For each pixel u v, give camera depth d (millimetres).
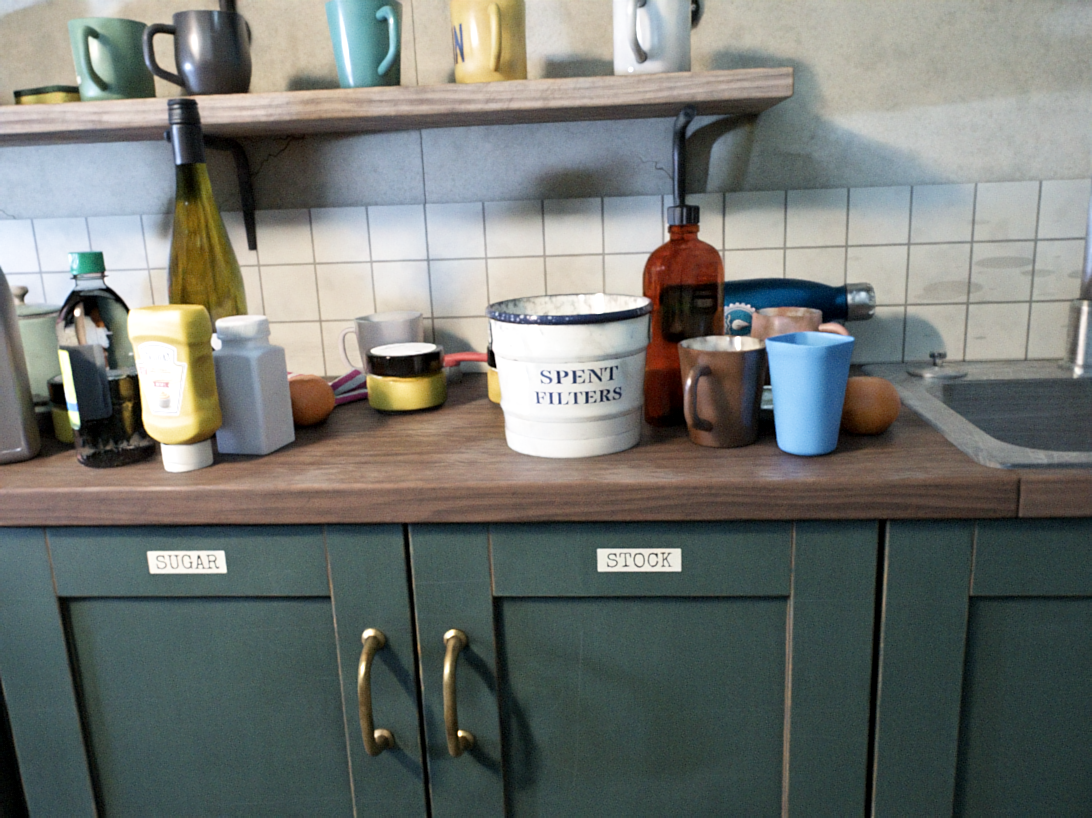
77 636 835
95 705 852
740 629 783
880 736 788
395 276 1167
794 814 813
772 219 1113
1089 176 1081
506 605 794
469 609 789
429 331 1180
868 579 754
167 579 805
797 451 779
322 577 793
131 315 788
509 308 879
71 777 864
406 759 830
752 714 801
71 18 1129
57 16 1130
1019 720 783
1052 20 1044
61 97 1030
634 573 769
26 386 857
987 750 792
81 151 1168
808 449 775
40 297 1210
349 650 808
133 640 832
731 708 801
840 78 1077
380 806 844
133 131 988
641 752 819
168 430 798
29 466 844
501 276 1156
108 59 978
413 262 1160
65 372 807
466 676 805
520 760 830
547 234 1139
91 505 777
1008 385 1028
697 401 811
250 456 848
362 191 1152
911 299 1123
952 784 793
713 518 737
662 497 735
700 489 731
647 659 796
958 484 714
